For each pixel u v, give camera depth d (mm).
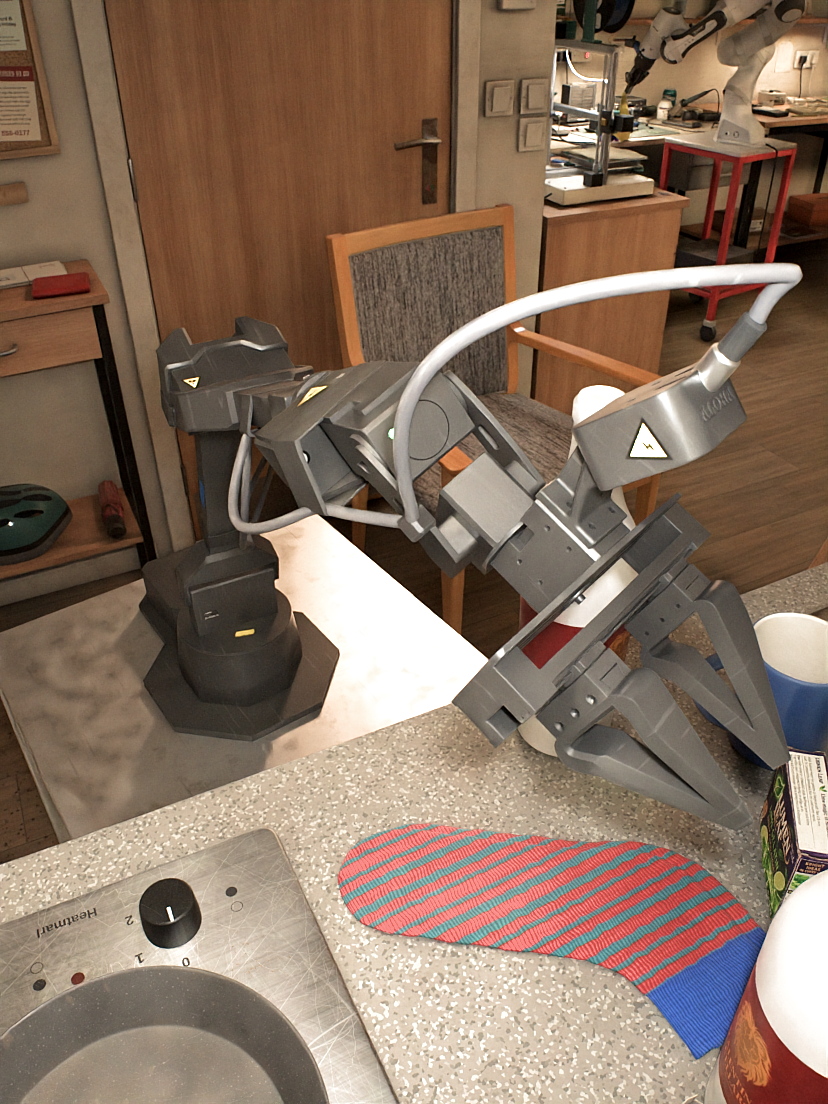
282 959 524
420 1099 463
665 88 4158
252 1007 465
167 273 2035
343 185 2113
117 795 844
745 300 4138
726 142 3406
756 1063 379
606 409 314
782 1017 351
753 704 363
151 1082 452
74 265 1879
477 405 381
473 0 1996
